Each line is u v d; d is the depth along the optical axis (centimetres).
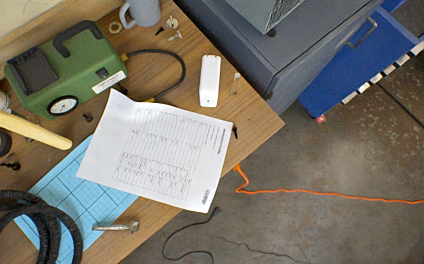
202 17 70.6
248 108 61.6
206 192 56.5
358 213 142.6
